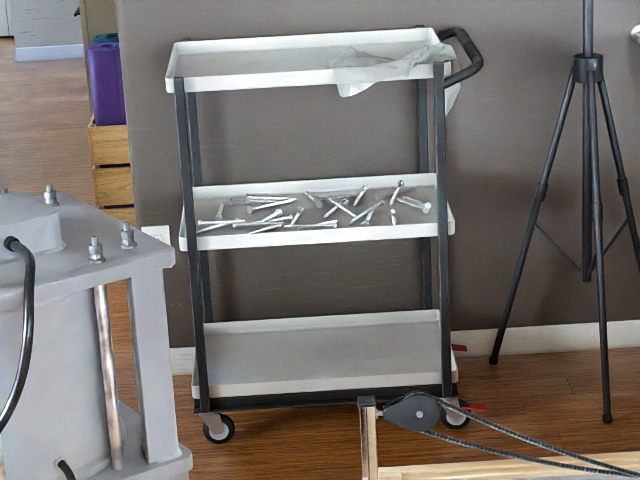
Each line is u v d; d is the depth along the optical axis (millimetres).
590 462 2374
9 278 2311
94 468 2456
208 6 3728
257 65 3550
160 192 3876
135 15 3729
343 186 3831
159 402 2466
